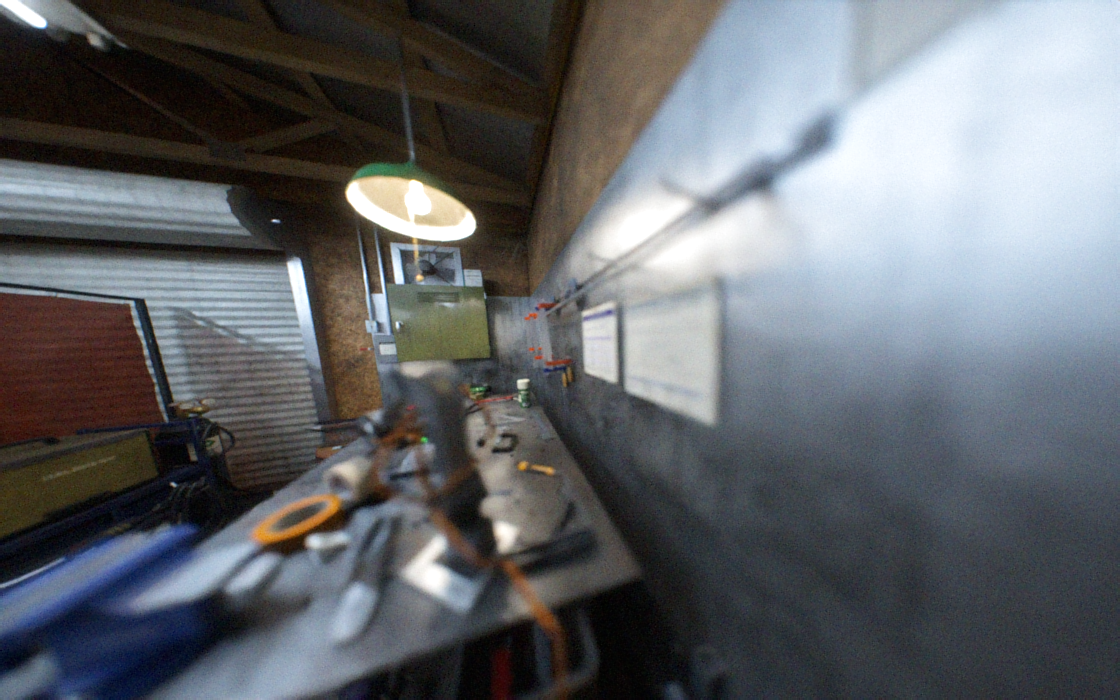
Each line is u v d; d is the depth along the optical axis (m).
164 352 1.321
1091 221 0.105
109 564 0.254
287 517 0.426
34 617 0.205
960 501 0.142
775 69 0.212
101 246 1.238
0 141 1.114
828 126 0.178
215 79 1.105
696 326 0.315
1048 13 0.110
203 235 1.140
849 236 0.177
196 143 1.293
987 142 0.126
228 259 1.353
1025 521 0.124
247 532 0.425
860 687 0.192
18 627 0.199
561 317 1.006
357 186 0.628
